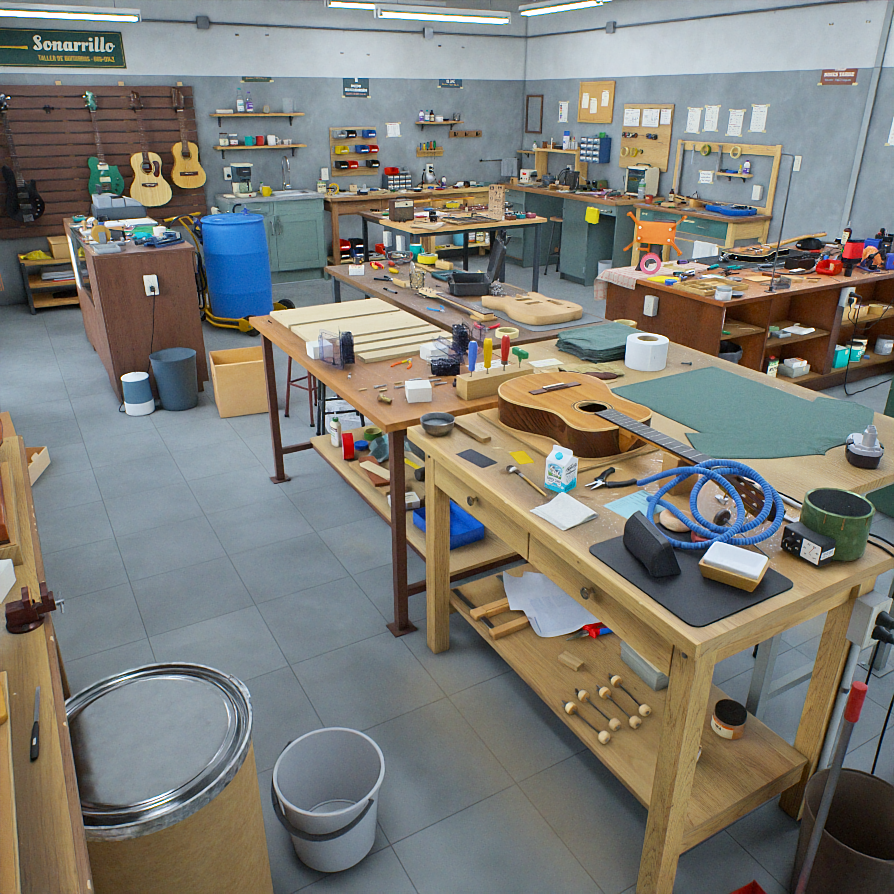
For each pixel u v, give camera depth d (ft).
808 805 5.674
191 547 10.906
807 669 7.749
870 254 16.347
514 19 28.596
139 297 15.362
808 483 6.661
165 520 11.607
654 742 6.657
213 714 5.029
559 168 28.994
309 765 6.711
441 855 6.458
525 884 6.219
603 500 6.380
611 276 16.250
